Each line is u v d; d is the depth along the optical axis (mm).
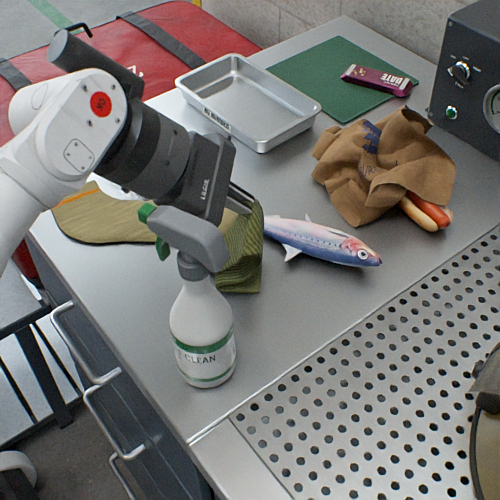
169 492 1093
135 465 1326
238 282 833
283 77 1177
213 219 725
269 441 704
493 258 875
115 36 1546
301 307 826
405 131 899
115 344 795
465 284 846
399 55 1224
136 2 3296
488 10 958
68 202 958
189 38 1534
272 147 1035
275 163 1020
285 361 772
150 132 644
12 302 1406
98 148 587
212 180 729
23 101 627
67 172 566
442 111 1050
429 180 899
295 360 773
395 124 902
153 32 1536
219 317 681
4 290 1430
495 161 1010
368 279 855
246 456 693
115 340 799
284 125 1079
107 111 592
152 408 849
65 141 564
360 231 915
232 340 724
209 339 682
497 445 671
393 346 840
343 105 1114
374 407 729
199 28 1572
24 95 631
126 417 1099
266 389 748
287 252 871
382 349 781
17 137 562
